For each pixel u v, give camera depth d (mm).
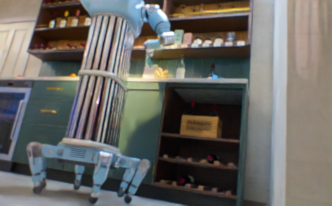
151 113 2065
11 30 3905
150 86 2133
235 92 2116
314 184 941
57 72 3313
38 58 3384
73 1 3215
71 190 1741
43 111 2415
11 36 3862
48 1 3501
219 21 2555
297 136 1006
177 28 2782
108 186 2067
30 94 2545
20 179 1945
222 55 2579
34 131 2384
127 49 1746
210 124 1977
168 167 2196
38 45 3374
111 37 1625
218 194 1739
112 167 1588
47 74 3359
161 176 2044
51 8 3405
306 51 1090
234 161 2304
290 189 961
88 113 1492
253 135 2330
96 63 1558
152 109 2073
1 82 2737
